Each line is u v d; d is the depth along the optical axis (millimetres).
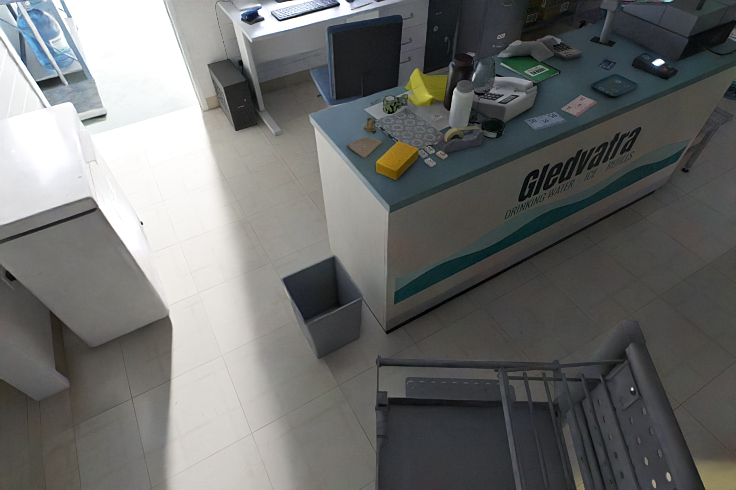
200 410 1840
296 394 1879
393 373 1934
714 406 1815
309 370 1950
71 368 1975
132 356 2009
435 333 2062
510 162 1571
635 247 2388
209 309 2171
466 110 1533
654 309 2128
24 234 1491
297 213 2605
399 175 1430
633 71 1862
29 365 1719
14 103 2292
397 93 1776
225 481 1660
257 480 1661
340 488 1639
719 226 2480
